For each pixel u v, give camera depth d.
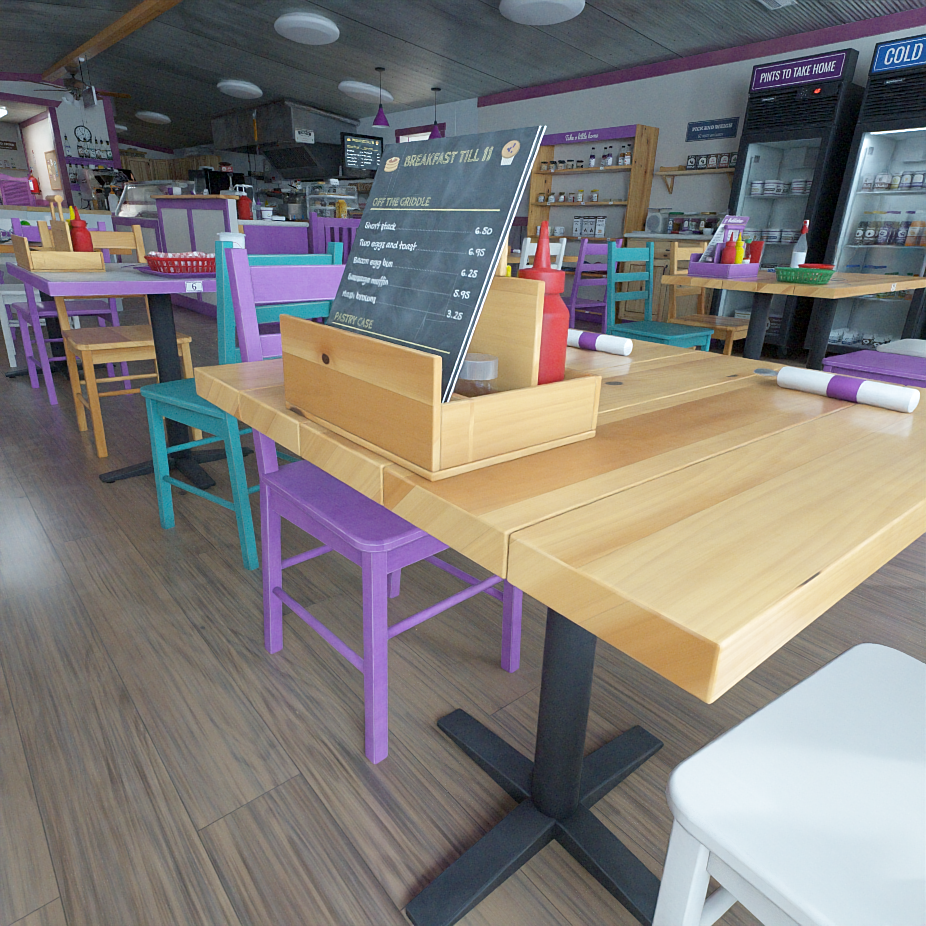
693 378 0.891
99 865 0.988
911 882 0.518
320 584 1.741
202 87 9.267
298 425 0.641
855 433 0.663
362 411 0.561
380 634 1.095
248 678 1.380
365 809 1.085
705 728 1.288
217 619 1.578
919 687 0.737
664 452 0.588
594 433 0.621
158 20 6.687
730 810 0.570
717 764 0.617
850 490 0.514
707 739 1.260
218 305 1.562
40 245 3.391
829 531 0.441
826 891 0.507
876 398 0.759
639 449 0.593
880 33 4.808
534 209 7.254
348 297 0.647
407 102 8.603
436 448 0.492
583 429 0.608
